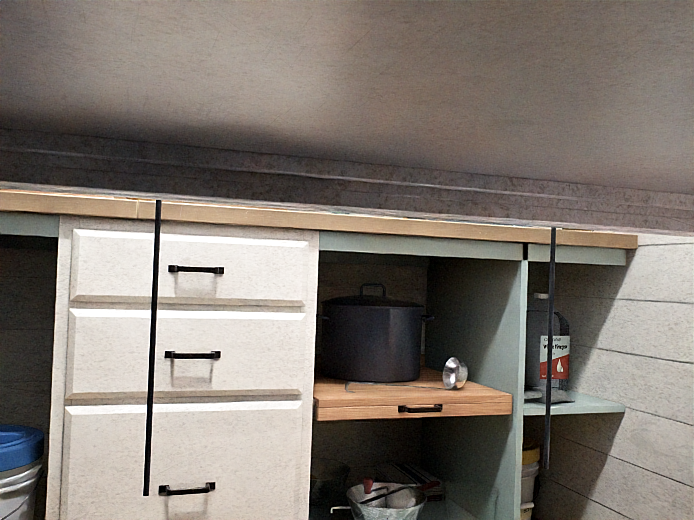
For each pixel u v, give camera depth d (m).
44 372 1.860
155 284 0.704
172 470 1.398
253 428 1.453
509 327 1.737
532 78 0.374
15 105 0.481
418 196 0.682
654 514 1.685
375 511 1.658
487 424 1.820
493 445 1.787
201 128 0.535
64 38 0.337
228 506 1.434
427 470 2.157
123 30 0.323
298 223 1.478
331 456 2.125
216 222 1.421
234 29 0.316
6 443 1.411
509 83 0.385
